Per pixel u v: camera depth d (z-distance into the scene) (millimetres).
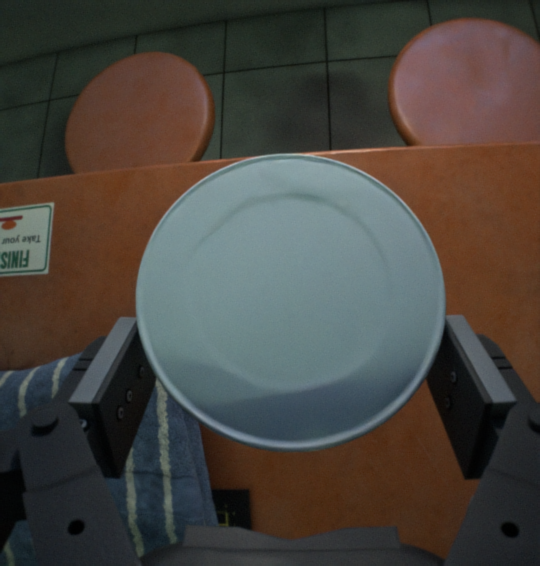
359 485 360
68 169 1362
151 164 795
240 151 1261
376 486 357
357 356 105
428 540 341
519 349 356
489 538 54
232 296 110
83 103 850
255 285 111
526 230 371
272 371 104
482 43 724
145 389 120
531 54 704
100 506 60
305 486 368
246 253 114
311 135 1231
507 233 374
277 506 369
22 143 1419
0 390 400
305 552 60
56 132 1399
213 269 113
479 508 58
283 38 1305
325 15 1295
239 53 1323
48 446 77
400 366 105
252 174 122
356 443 367
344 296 110
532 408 82
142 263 114
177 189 438
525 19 1178
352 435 100
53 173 1370
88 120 841
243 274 112
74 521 58
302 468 371
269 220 117
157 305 111
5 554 370
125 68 847
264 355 106
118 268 435
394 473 357
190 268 113
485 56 720
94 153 824
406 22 1243
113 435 96
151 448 364
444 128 710
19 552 368
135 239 437
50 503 60
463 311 370
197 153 790
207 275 112
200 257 114
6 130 1445
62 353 430
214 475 383
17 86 1474
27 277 454
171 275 113
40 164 1387
